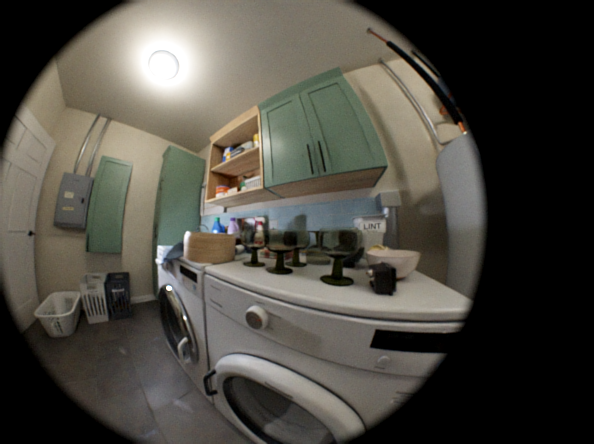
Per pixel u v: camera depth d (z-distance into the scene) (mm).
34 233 458
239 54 662
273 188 833
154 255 1536
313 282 278
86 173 973
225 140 1309
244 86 1010
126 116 1166
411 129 376
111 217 1142
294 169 701
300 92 662
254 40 529
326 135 570
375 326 114
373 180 523
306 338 187
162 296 705
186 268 526
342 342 142
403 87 323
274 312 244
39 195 554
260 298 273
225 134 1209
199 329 445
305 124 648
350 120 470
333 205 795
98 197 1024
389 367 70
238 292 319
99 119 999
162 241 1454
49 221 659
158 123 1446
